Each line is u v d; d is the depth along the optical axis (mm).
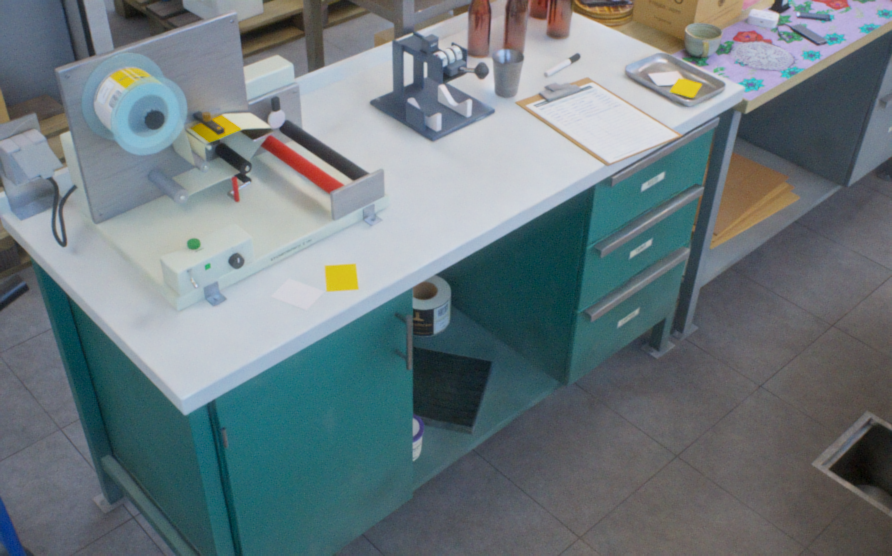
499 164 2200
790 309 3222
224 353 1727
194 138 1960
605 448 2759
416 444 2441
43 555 2463
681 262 2795
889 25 2932
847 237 3526
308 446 1994
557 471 2693
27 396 2872
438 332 2834
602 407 2877
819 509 2611
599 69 2547
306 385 1894
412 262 1929
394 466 2260
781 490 2657
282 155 2060
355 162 2196
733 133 2672
